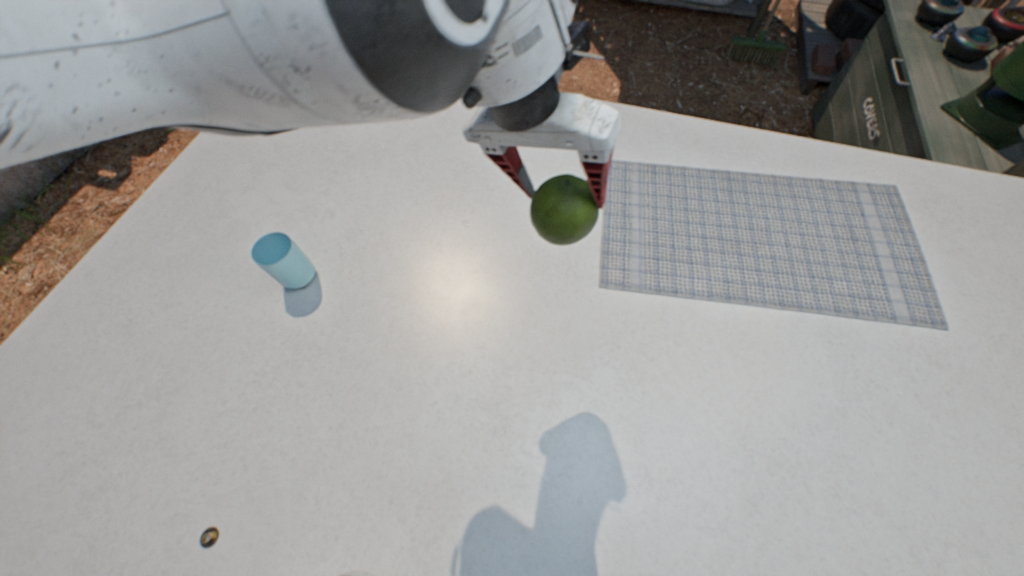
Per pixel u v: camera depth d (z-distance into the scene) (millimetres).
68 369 700
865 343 713
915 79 1453
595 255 803
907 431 644
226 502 603
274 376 692
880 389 675
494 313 745
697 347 712
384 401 671
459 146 947
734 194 870
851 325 729
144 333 731
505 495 605
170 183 899
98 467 626
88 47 151
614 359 702
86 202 1949
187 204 871
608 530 583
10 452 638
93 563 568
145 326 737
